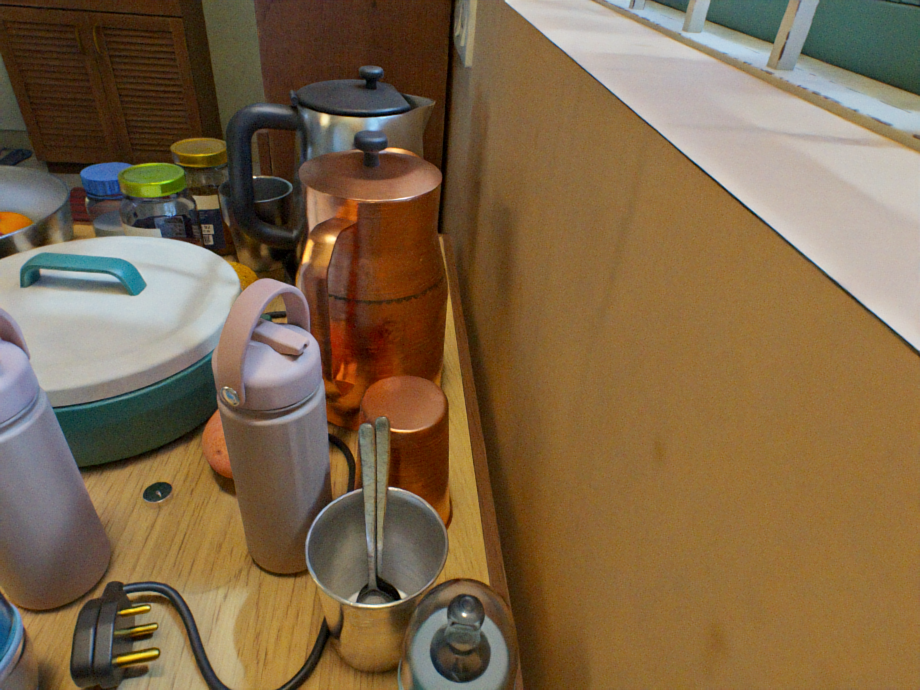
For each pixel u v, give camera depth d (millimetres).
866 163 192
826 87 269
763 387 147
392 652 331
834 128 226
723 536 164
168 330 449
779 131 217
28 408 299
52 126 2652
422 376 490
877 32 317
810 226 146
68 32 2454
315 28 876
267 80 913
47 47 2475
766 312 146
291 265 690
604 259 259
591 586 270
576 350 296
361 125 550
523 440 411
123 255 521
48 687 329
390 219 406
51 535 332
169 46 2506
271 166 997
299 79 915
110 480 446
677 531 190
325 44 889
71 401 404
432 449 375
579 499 288
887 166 191
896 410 109
